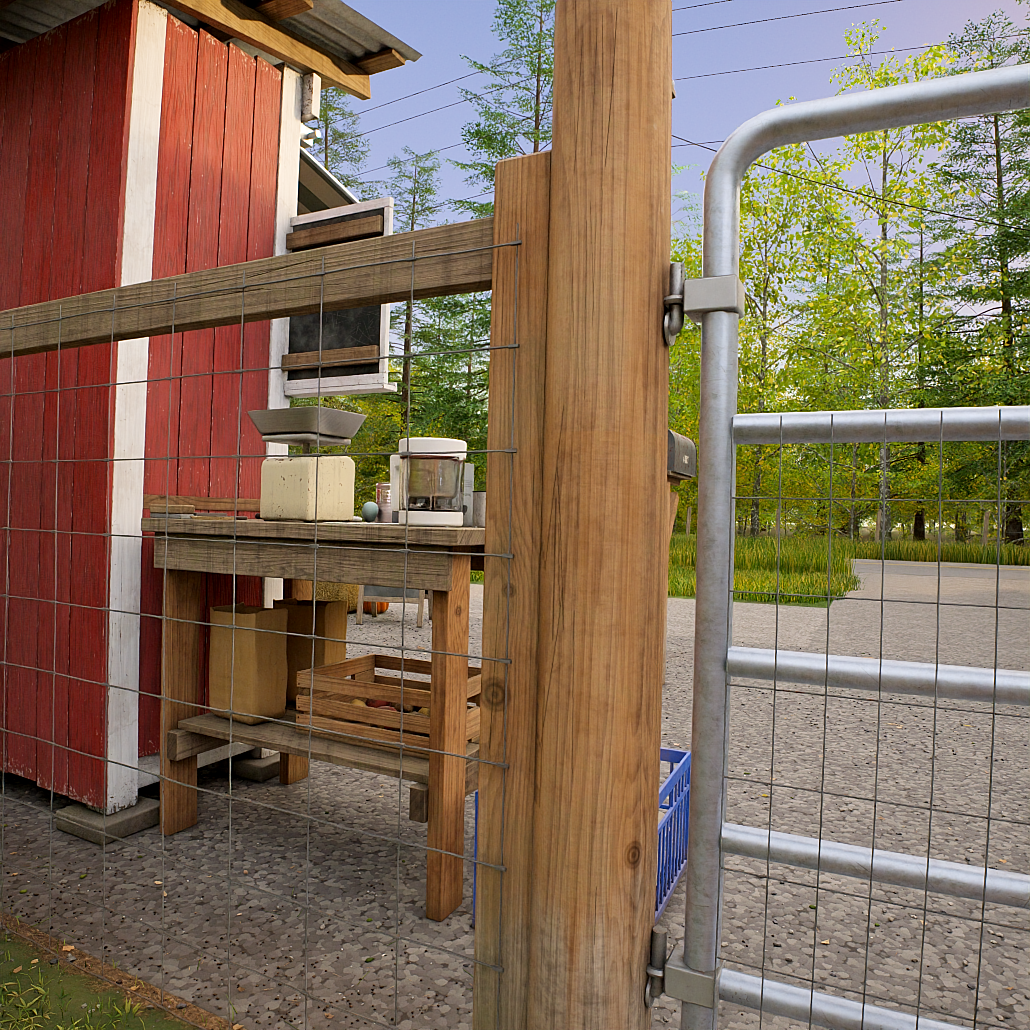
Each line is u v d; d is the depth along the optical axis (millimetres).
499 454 929
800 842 789
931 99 737
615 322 833
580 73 851
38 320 1387
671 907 1571
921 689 738
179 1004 1192
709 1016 821
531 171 921
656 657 859
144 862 1696
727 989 812
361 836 1890
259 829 1908
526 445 913
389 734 1673
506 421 926
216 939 1397
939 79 738
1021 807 2143
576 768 832
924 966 1350
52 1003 1175
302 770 2286
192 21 2236
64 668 1887
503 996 906
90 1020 1141
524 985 894
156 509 1843
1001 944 1419
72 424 1890
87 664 1845
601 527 830
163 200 1953
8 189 2054
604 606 828
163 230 1957
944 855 1822
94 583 1838
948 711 3288
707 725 825
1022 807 2143
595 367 835
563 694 844
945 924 1499
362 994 1251
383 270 1032
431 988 1274
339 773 2348
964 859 1802
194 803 1915
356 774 2346
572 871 831
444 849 1498
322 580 1613
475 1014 922
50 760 1910
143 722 1933
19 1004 1166
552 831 848
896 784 2343
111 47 1866
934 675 733
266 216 2291
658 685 869
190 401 2054
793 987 795
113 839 1790
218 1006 1200
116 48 1856
